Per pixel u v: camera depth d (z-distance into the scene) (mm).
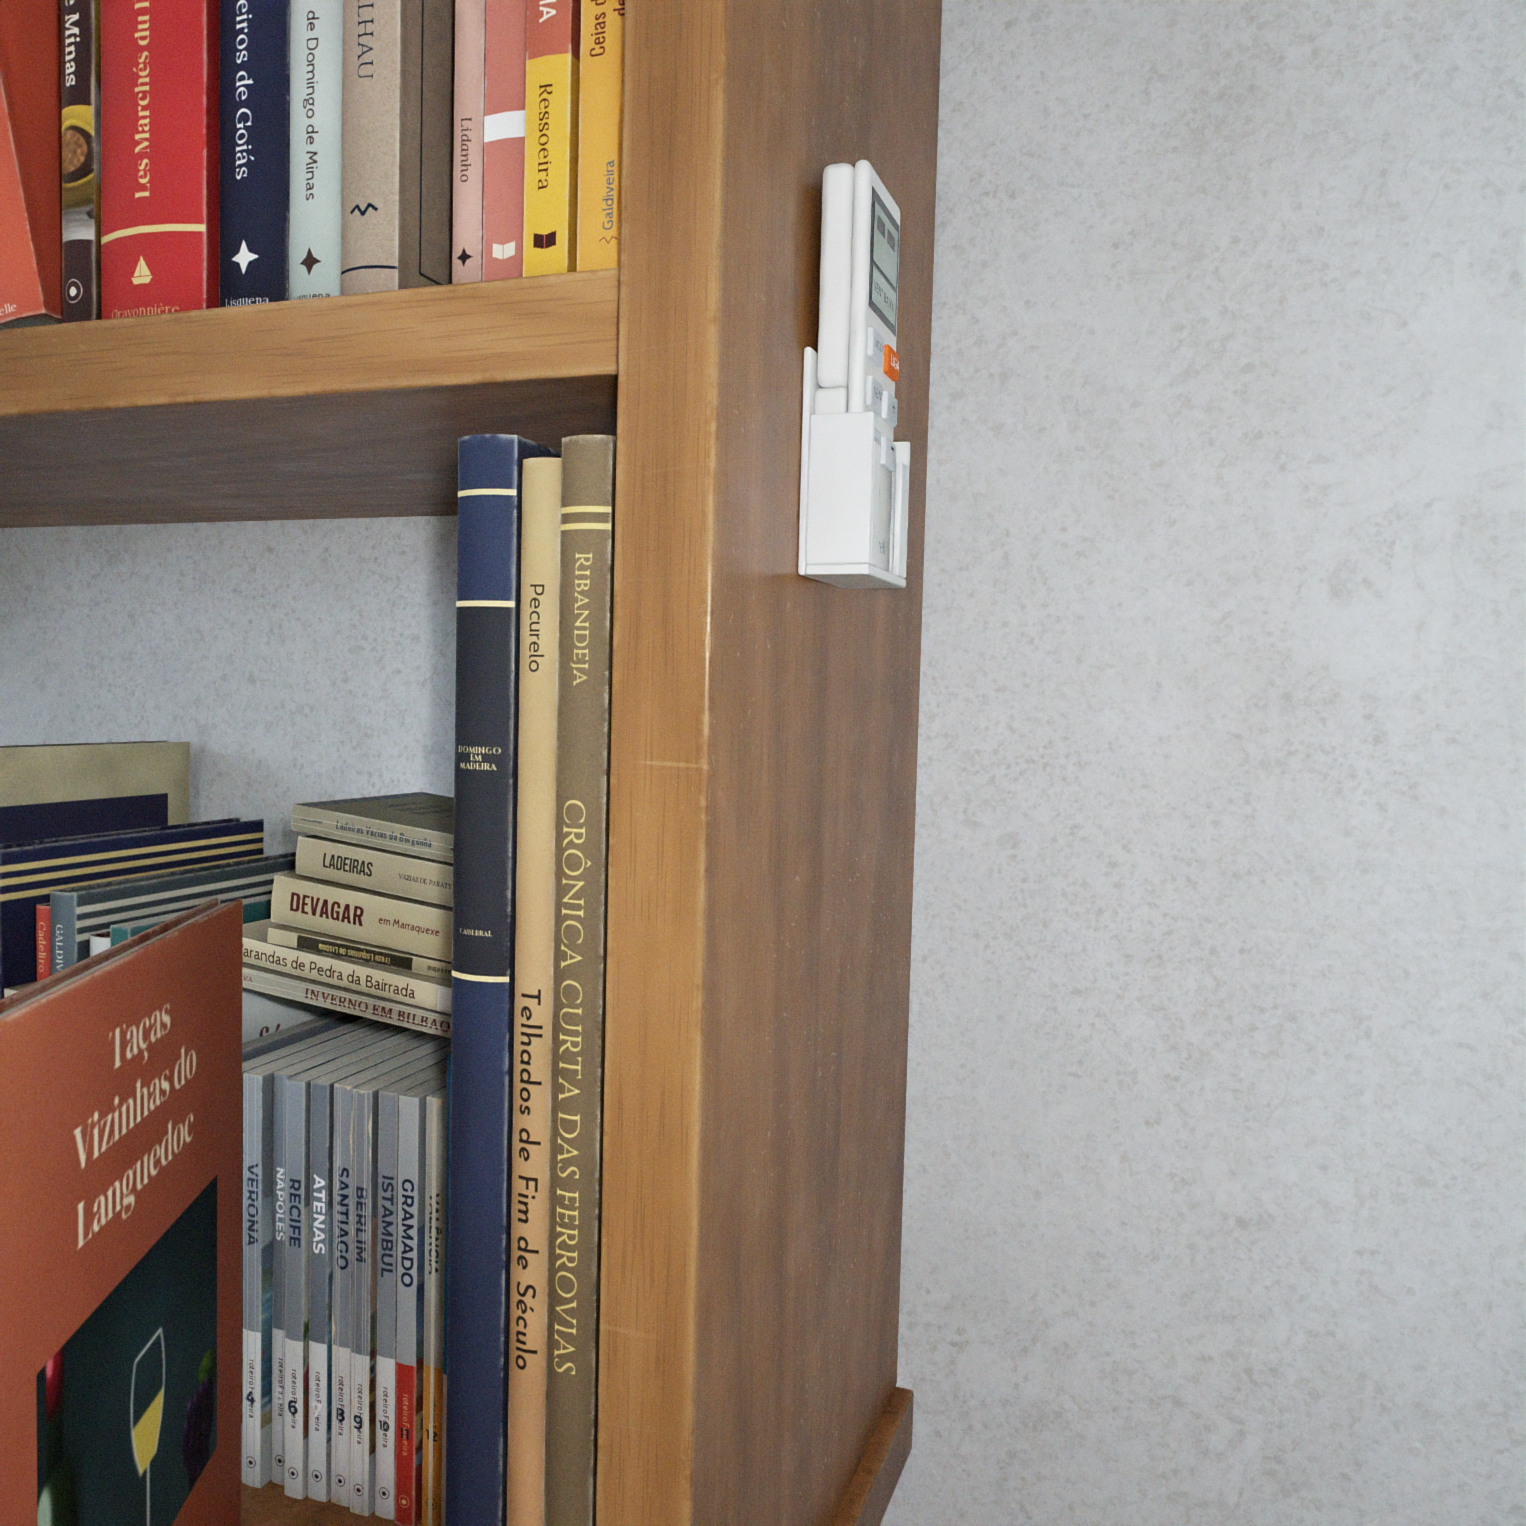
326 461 602
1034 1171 678
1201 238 629
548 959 434
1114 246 643
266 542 833
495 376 437
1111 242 644
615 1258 422
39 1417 371
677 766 406
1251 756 632
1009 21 656
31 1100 362
